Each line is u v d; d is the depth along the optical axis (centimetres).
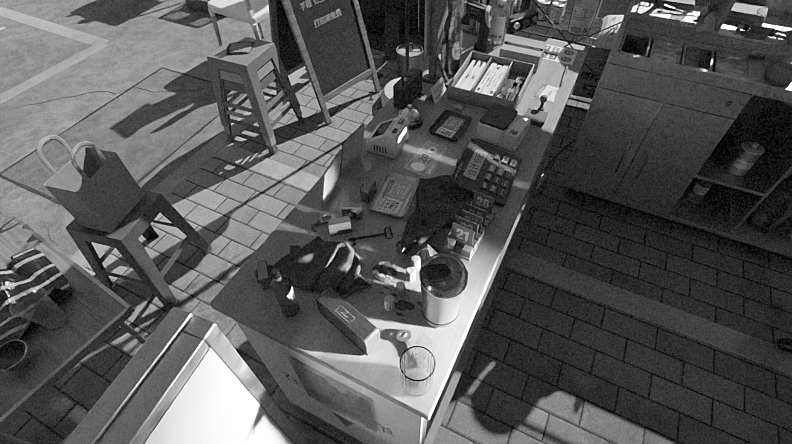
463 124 137.8
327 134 277.0
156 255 216.4
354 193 118.9
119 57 341.5
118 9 397.0
